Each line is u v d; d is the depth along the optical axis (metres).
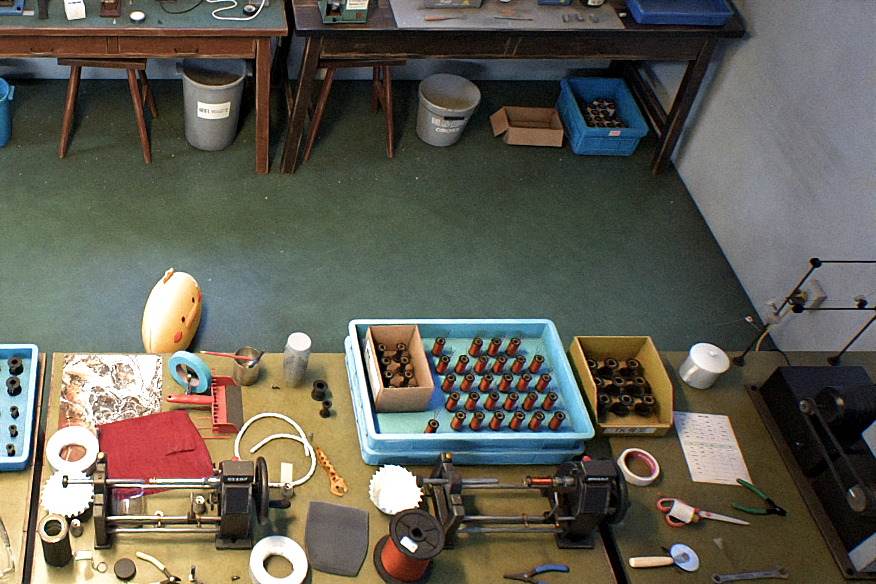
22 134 4.366
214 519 2.132
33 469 2.352
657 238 3.930
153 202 4.057
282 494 2.292
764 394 2.479
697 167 4.064
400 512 2.102
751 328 3.600
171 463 2.362
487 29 3.631
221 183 4.144
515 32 3.635
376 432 2.335
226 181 4.153
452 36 3.648
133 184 4.135
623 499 2.101
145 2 3.744
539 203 4.071
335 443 2.408
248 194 4.096
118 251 3.854
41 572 2.165
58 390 2.514
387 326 2.425
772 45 3.567
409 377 2.375
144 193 4.096
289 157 4.118
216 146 4.269
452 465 2.180
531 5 3.736
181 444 2.396
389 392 2.302
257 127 4.001
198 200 4.068
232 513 2.116
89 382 2.531
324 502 2.288
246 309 3.646
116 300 3.673
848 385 2.383
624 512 2.107
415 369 2.439
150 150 4.294
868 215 3.082
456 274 3.781
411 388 2.292
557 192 4.120
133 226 3.955
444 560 2.192
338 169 4.214
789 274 3.468
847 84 3.177
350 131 4.399
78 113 4.477
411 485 2.276
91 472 2.337
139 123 4.105
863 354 2.606
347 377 2.551
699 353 2.482
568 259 3.843
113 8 3.677
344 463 2.368
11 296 3.683
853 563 2.170
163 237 3.912
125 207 4.034
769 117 3.584
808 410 2.249
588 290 3.727
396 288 3.727
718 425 2.442
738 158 3.776
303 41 4.507
